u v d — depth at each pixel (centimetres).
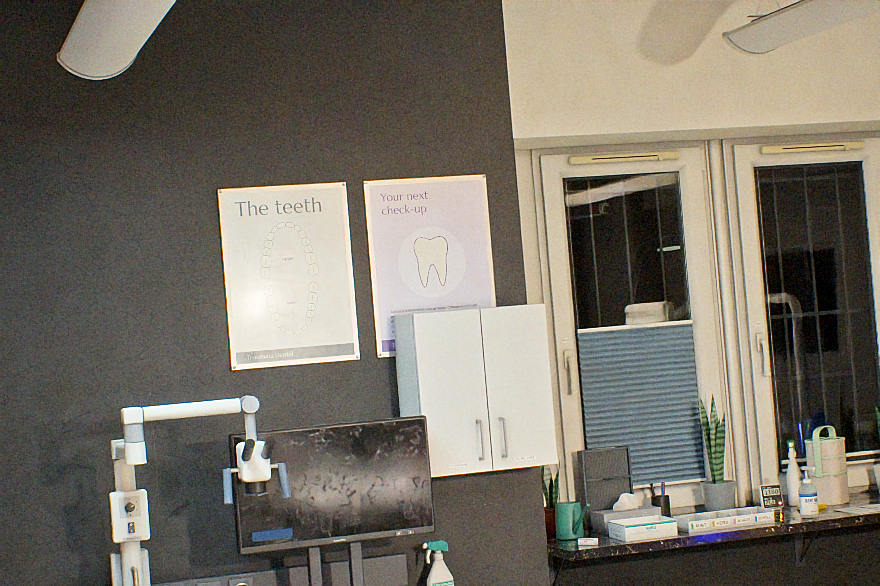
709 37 666.8
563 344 686.7
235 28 613.9
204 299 606.7
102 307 596.5
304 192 617.2
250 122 614.0
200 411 541.1
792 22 534.9
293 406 614.1
